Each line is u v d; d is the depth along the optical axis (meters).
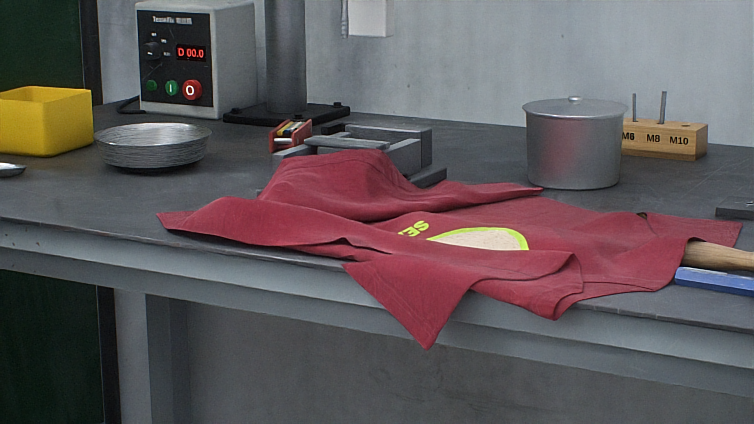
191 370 2.513
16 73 2.259
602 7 1.994
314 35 2.237
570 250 1.363
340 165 1.569
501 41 2.081
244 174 1.777
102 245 1.531
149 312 2.385
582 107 1.691
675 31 1.950
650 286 1.292
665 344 1.234
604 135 1.660
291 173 1.546
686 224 1.503
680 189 1.673
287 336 2.392
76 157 1.889
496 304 1.308
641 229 1.479
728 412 2.033
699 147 1.835
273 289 1.430
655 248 1.347
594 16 2.003
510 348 1.351
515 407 2.204
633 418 2.109
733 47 1.916
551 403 2.171
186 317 2.408
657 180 1.720
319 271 1.398
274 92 2.117
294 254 1.416
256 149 1.928
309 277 1.405
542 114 1.658
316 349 2.368
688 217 1.544
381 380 2.317
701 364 1.259
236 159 1.866
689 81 1.956
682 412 2.068
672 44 1.956
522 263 1.345
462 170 1.786
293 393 2.412
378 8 1.707
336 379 2.361
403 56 2.167
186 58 2.142
